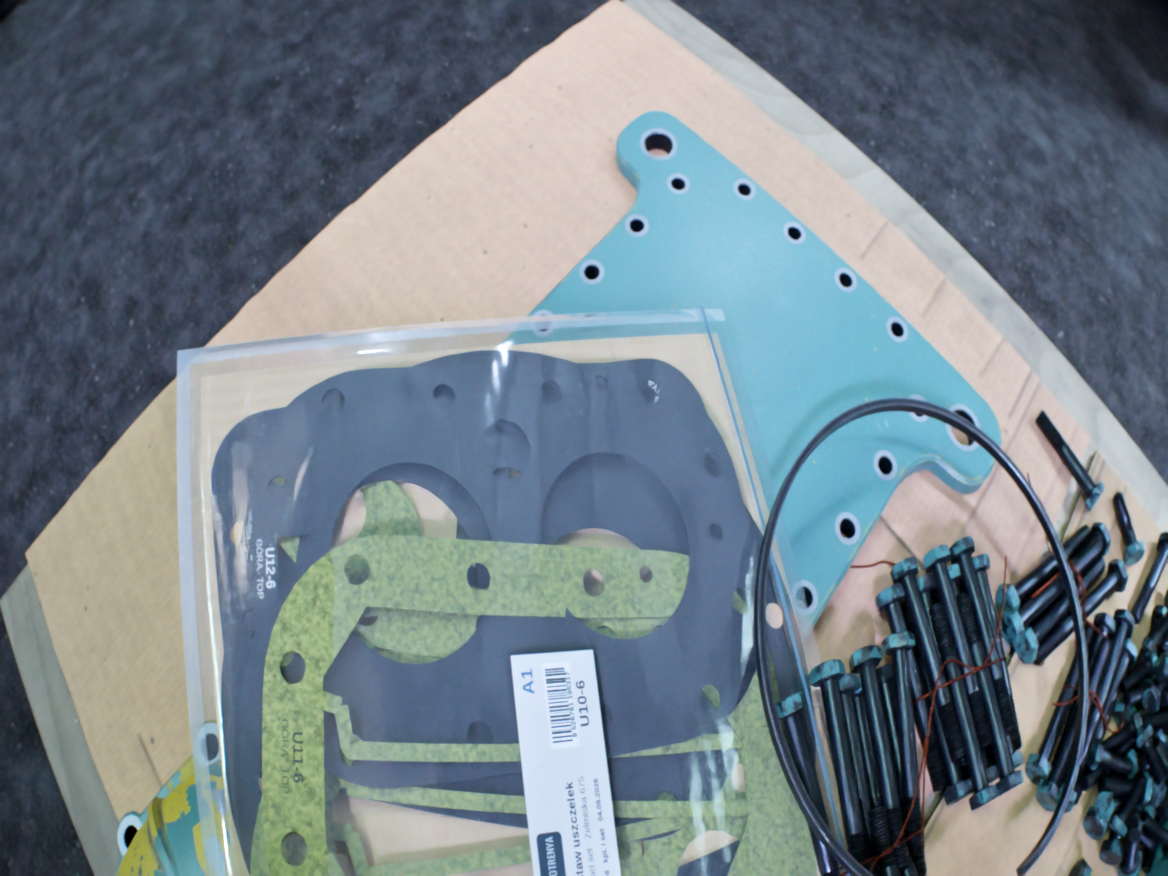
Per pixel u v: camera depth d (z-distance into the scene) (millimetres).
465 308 512
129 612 431
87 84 891
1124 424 648
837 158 576
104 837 382
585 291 498
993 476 459
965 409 462
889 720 391
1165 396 661
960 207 753
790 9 880
